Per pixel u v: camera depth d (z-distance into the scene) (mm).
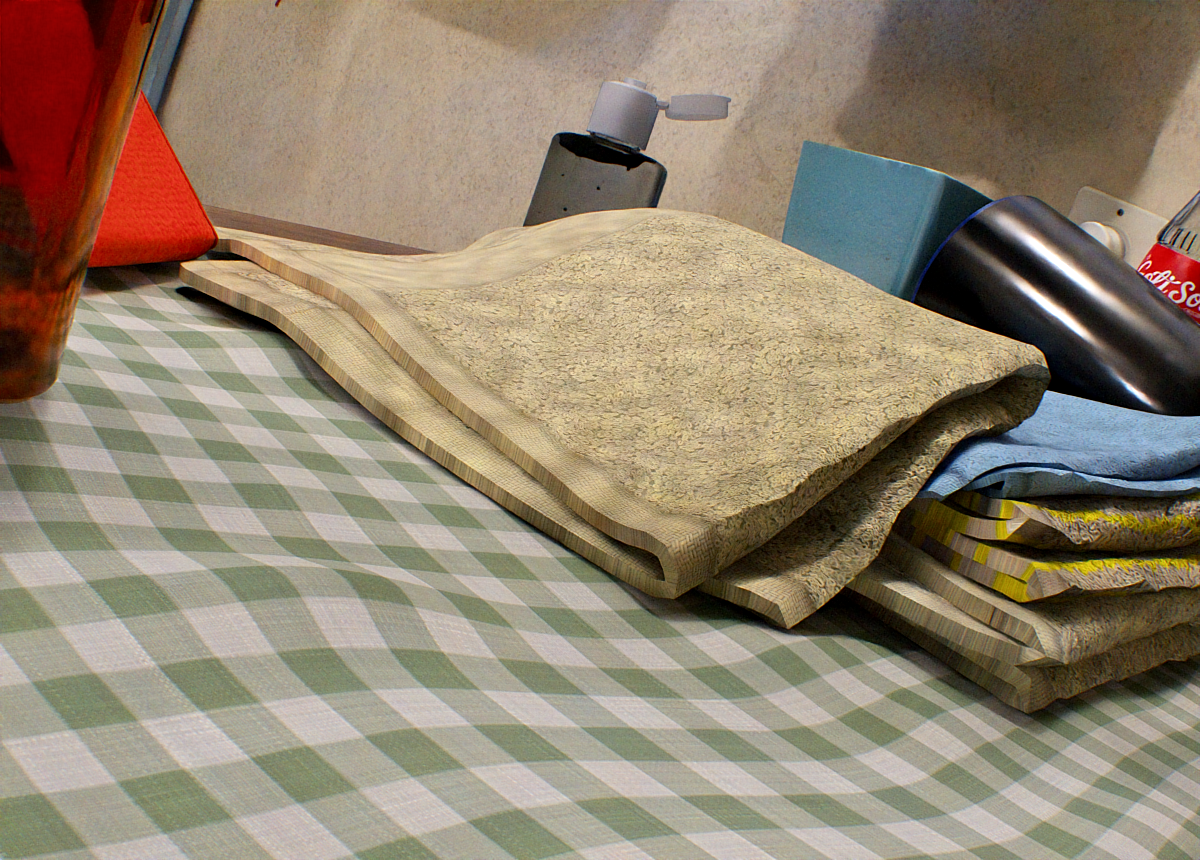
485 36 1575
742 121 1312
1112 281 507
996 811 227
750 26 1313
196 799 150
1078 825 231
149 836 140
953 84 1158
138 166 342
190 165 2005
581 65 1464
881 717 249
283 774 162
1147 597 330
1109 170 1055
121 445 237
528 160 1507
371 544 239
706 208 1334
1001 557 293
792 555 285
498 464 289
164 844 140
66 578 183
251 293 326
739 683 242
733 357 326
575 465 288
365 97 1721
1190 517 347
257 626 190
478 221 1554
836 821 205
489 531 267
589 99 1452
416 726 185
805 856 191
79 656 167
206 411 269
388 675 196
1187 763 287
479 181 1559
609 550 270
